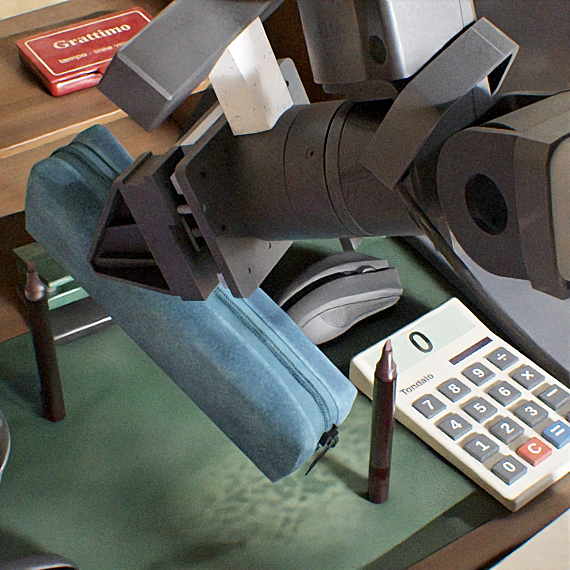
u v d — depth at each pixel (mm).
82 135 670
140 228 571
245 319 635
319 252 982
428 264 970
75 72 930
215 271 588
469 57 489
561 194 415
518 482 780
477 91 505
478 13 967
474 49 490
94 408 847
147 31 510
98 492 789
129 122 1132
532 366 859
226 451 817
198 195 546
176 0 527
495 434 807
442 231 524
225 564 745
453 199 474
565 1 1006
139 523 770
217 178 557
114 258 622
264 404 621
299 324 880
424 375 849
